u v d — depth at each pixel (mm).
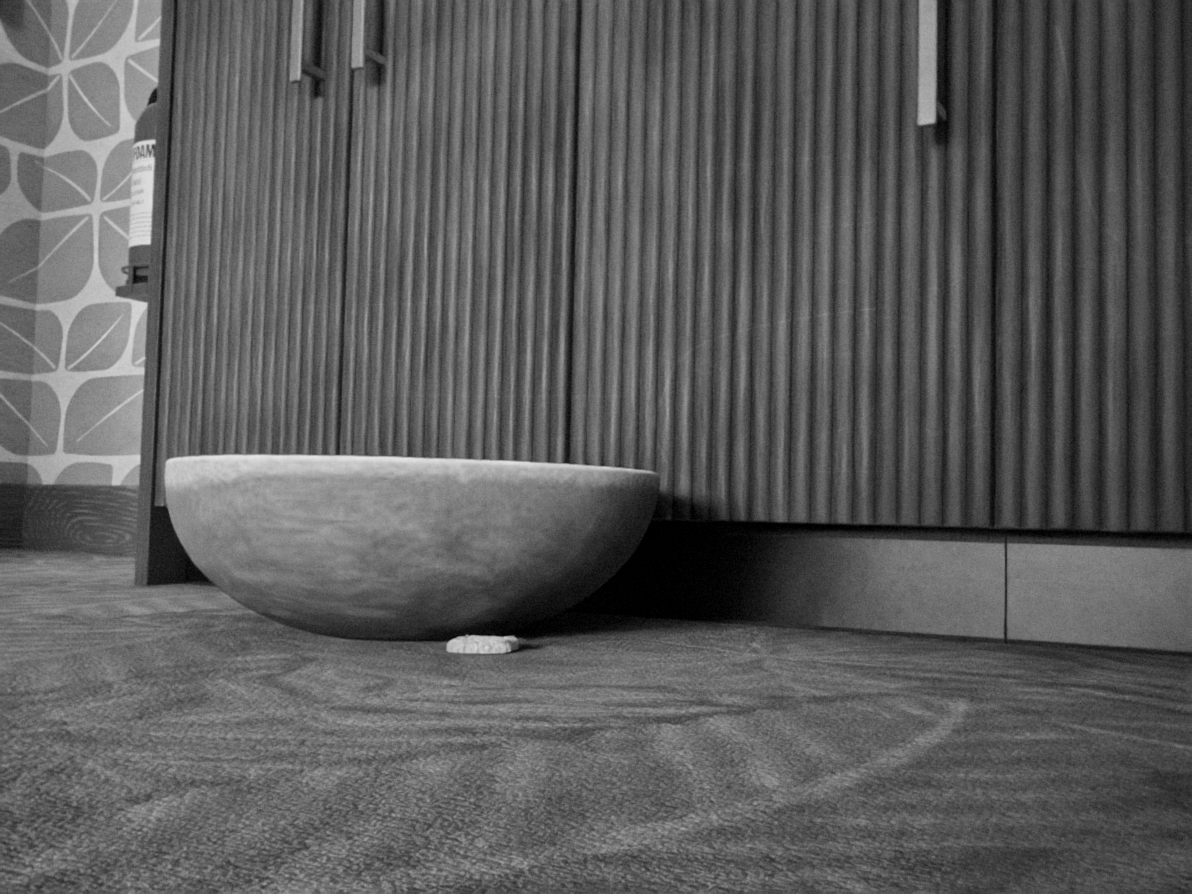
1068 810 425
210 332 1462
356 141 1360
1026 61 988
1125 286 940
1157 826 405
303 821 385
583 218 1198
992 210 998
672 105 1155
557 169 1219
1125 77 950
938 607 1053
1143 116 939
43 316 2631
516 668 779
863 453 1037
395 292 1317
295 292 1394
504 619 904
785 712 627
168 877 323
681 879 333
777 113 1099
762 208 1100
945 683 757
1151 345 927
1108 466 936
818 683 743
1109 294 944
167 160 1523
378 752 497
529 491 829
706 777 465
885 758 511
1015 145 988
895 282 1033
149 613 1110
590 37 1208
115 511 2444
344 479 801
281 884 320
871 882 334
